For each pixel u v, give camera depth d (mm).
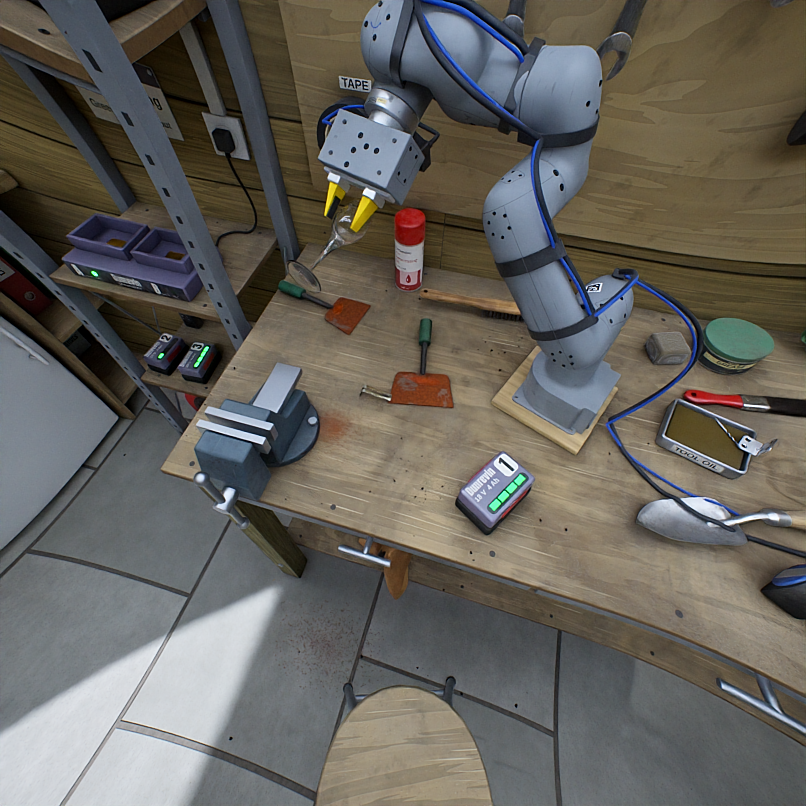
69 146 1150
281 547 1269
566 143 516
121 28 663
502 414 853
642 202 812
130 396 1837
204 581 1531
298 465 795
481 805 784
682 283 937
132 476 1748
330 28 744
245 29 801
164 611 1482
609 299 561
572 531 729
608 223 860
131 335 1860
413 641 1428
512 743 1295
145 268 993
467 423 842
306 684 1366
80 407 1656
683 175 763
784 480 781
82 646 1443
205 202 1148
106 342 1231
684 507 739
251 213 1132
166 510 1671
